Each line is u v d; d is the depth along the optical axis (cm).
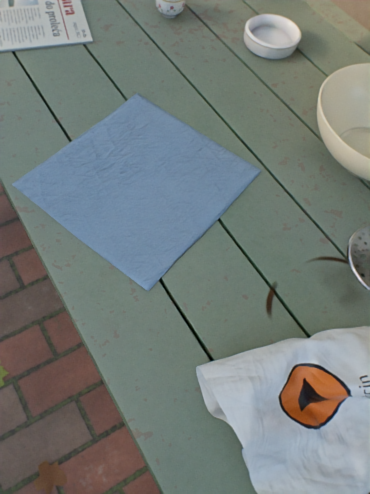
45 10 92.7
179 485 49.3
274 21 94.6
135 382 54.8
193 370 56.2
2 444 117.2
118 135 76.2
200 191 71.2
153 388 54.6
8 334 132.8
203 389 54.9
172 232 66.6
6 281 141.7
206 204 69.9
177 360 56.7
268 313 61.1
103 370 55.2
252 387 49.5
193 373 56.0
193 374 55.9
